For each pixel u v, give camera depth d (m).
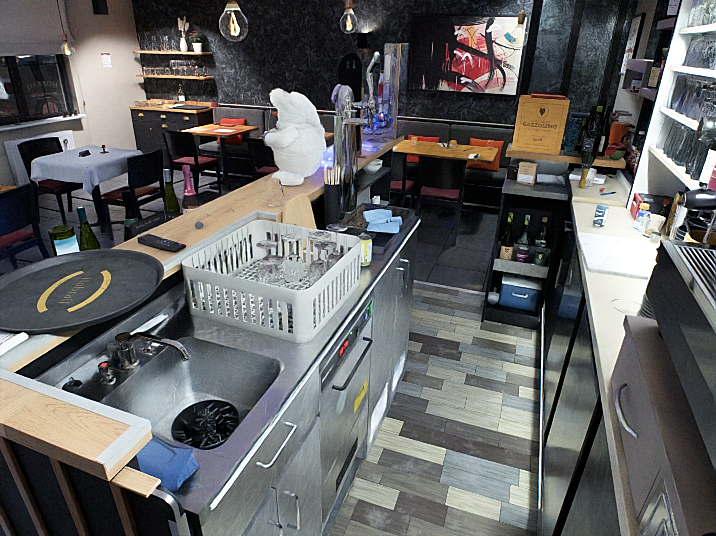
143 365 1.264
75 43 5.899
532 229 3.381
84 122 6.235
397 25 5.543
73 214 5.197
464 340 3.149
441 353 3.011
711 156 1.545
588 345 1.568
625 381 1.051
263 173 5.222
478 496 2.054
